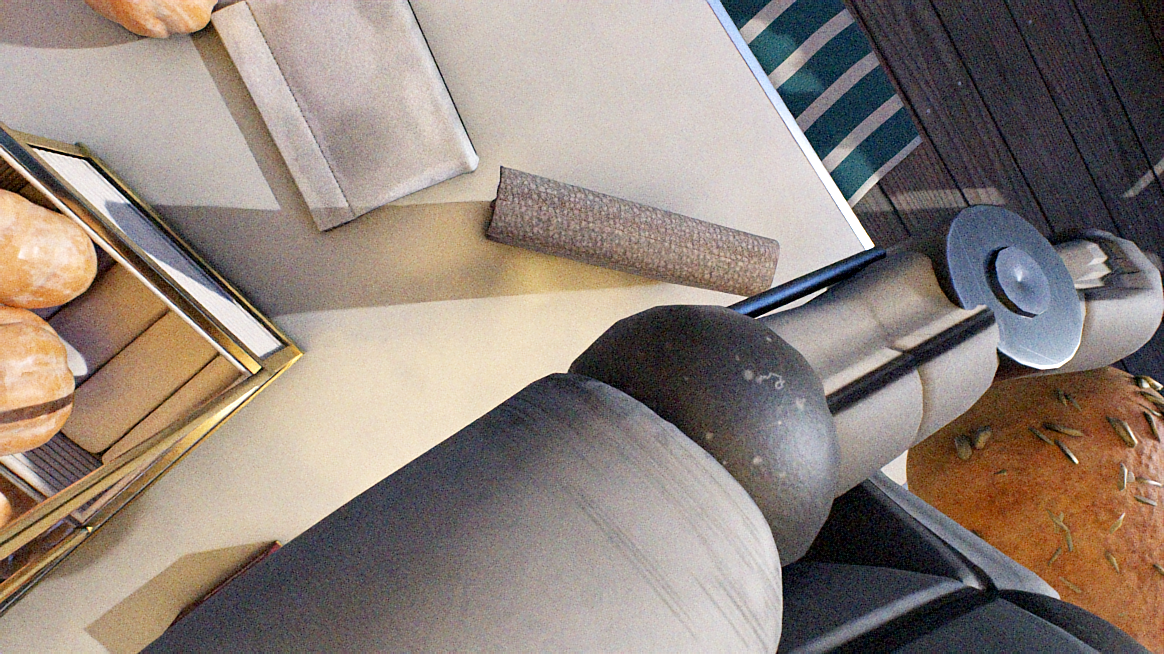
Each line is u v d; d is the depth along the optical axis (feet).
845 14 3.564
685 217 0.780
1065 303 0.175
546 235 0.730
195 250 0.920
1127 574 0.542
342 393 1.018
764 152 1.134
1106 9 4.004
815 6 3.513
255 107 0.929
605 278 1.096
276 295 0.973
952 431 0.633
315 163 0.938
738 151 1.121
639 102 1.066
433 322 1.036
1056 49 3.958
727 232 0.788
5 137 0.705
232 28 0.888
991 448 0.589
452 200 1.016
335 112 0.919
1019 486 0.563
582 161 1.057
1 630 0.948
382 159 0.936
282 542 1.029
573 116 1.043
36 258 0.671
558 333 1.090
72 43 0.865
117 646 0.991
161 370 0.859
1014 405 0.612
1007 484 0.568
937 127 3.832
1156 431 0.549
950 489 0.606
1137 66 4.128
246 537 1.014
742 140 1.120
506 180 0.708
